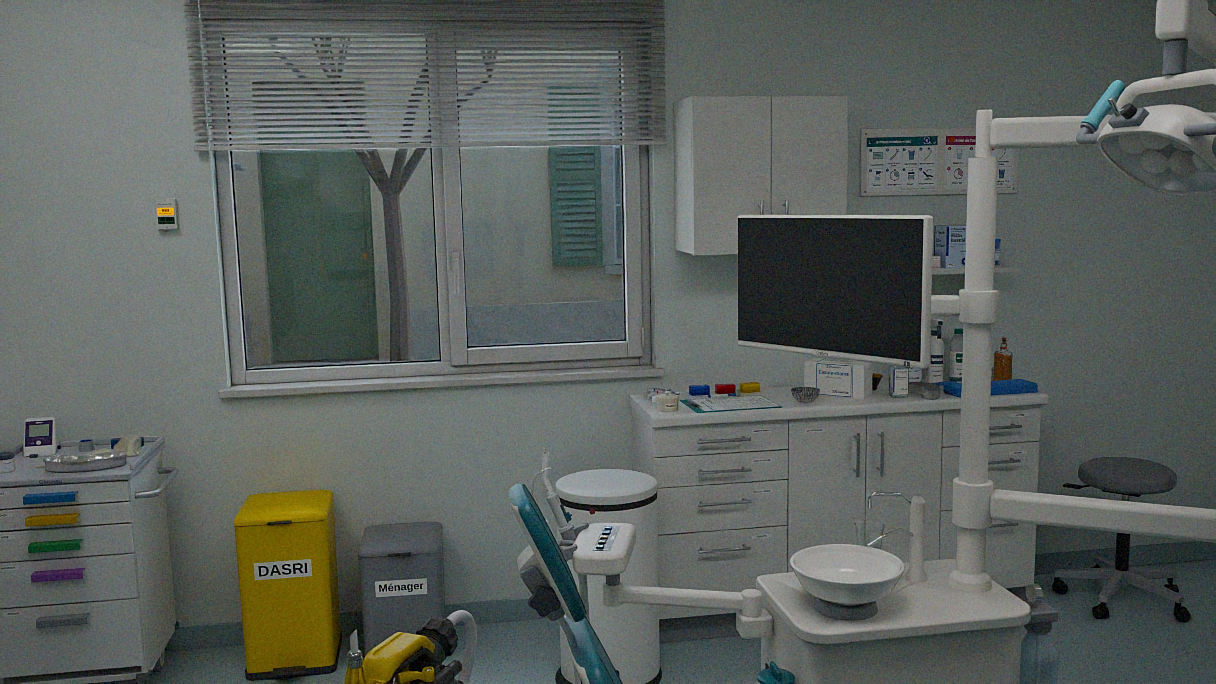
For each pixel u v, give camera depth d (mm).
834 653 2206
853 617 2234
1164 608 4158
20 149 3638
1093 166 4332
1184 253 4459
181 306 3801
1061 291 4386
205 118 3691
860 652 2216
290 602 3682
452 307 4020
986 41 4177
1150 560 4630
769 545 3890
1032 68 4226
